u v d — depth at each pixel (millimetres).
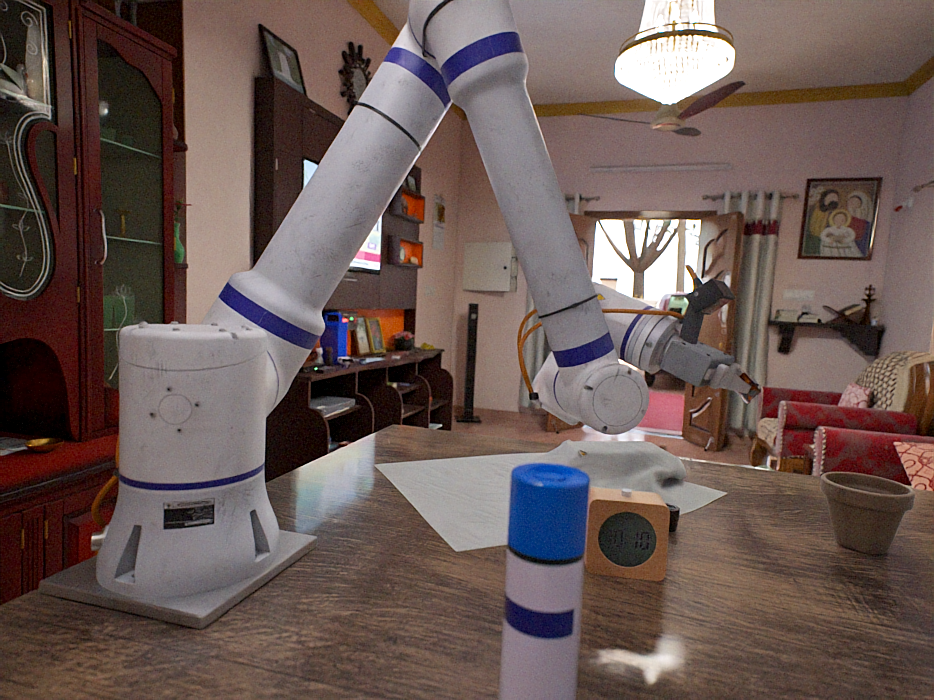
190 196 2530
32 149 1800
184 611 611
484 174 5886
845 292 5066
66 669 540
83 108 1938
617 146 5503
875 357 5023
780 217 5112
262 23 2907
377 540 835
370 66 3991
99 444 2004
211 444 657
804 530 965
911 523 1031
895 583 796
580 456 1178
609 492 784
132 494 655
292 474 1115
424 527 890
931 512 1097
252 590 677
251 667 549
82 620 616
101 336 2058
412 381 4310
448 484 1094
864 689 569
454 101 787
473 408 5787
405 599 679
